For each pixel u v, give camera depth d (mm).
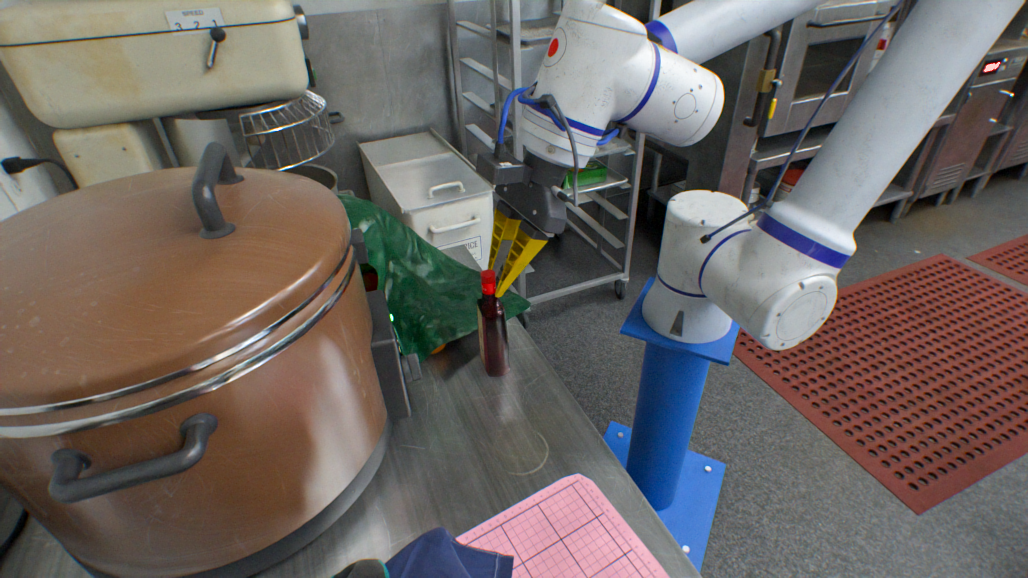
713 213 1018
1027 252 2628
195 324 399
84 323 383
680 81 609
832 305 900
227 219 488
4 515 627
